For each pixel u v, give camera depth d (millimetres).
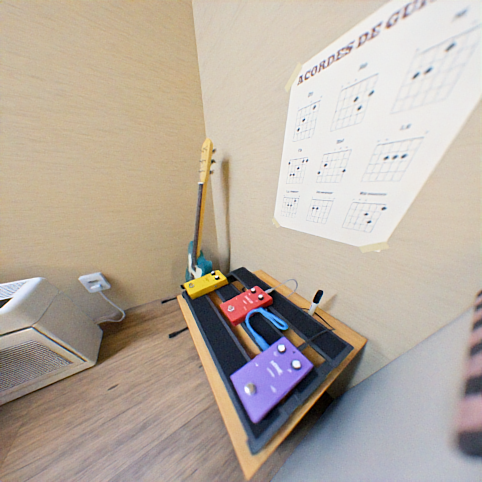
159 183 682
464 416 83
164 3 461
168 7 468
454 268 217
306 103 305
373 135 241
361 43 221
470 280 209
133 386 557
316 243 391
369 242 292
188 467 398
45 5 375
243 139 492
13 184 480
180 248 896
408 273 260
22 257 571
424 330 267
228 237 843
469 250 201
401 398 180
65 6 388
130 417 482
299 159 355
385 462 125
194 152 694
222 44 438
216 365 278
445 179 199
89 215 611
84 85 459
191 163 709
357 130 254
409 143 213
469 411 83
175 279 988
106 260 723
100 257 704
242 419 213
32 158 474
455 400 116
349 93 248
